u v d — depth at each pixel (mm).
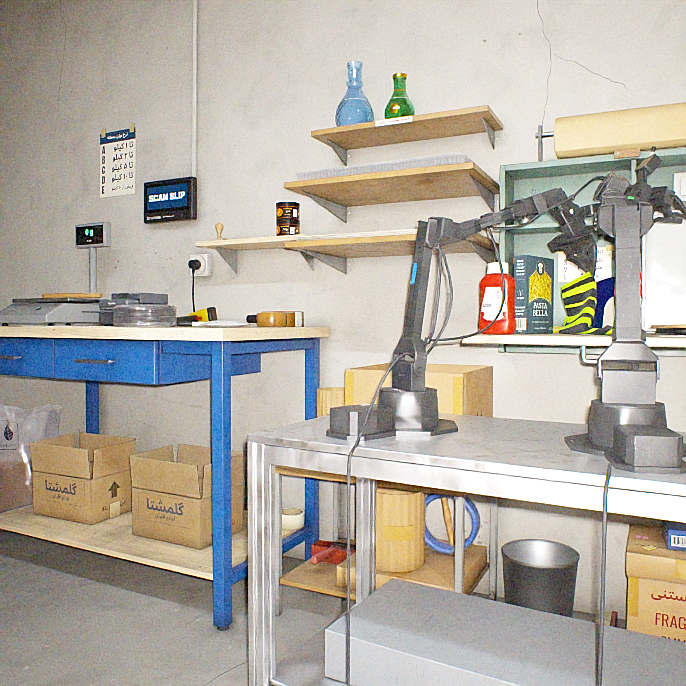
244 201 2393
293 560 2297
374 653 1210
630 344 1102
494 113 1847
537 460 1014
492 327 1447
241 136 2393
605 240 1820
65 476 2227
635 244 1121
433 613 1339
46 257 2892
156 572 2173
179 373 1903
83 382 2799
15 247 2990
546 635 1240
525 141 1926
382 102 2134
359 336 2190
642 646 1191
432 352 2074
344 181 1804
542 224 1787
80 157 2781
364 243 1789
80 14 2769
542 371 1919
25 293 2963
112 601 1939
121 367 1875
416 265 1337
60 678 1505
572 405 1882
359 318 2189
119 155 2673
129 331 1829
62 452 2217
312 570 1915
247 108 2379
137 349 1845
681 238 1696
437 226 1318
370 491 1618
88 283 2773
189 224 2513
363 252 2020
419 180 1783
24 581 2075
